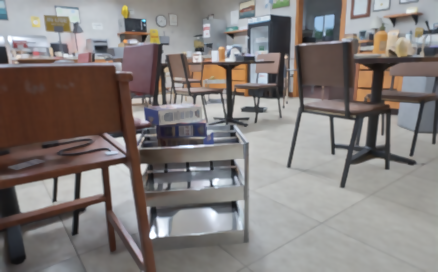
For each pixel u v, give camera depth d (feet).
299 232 4.124
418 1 13.183
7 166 2.205
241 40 22.633
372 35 14.134
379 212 4.617
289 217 4.525
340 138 9.020
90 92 2.156
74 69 2.067
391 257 3.564
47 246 3.924
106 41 20.468
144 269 2.544
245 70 19.768
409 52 5.792
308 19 28.918
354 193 5.291
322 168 6.547
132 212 4.778
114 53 15.752
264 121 11.822
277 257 3.608
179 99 19.614
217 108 15.425
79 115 2.144
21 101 1.928
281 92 19.256
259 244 3.872
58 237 4.124
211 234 3.817
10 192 4.139
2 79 1.850
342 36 16.194
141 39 23.345
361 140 8.748
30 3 18.612
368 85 13.023
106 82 2.205
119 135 4.326
